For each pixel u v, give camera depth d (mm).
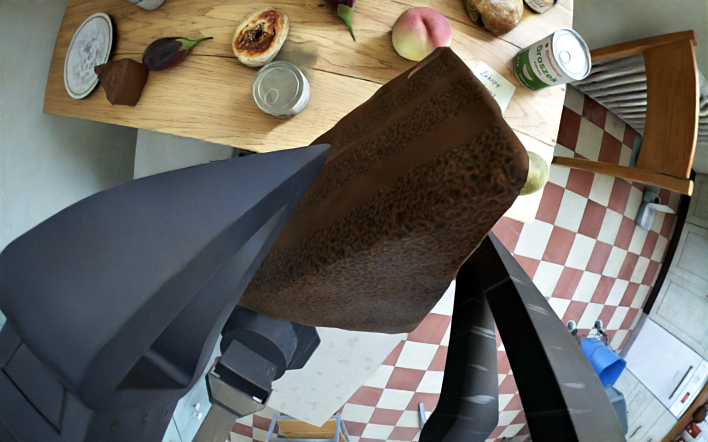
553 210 1180
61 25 313
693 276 930
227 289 54
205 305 51
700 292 839
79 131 546
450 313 1304
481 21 331
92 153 628
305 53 364
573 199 1166
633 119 813
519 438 1642
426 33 294
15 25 193
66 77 331
